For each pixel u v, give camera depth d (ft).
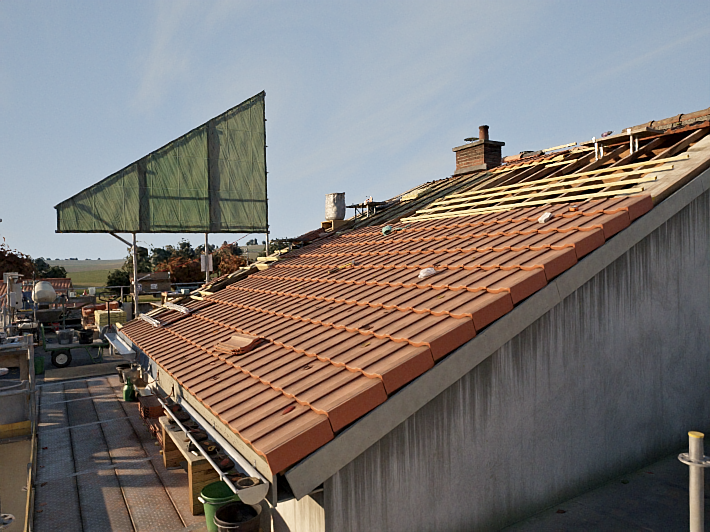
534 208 17.142
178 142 28.397
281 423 8.928
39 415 19.945
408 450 9.579
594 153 24.198
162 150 27.923
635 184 27.956
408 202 30.973
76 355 32.886
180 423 11.292
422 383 9.649
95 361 30.695
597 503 11.849
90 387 24.260
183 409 13.019
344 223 31.979
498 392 10.833
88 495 12.934
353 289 15.663
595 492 12.392
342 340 11.775
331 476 8.713
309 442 8.441
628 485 12.712
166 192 27.992
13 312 32.224
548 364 11.685
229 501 10.880
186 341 17.411
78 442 16.806
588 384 12.481
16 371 28.362
